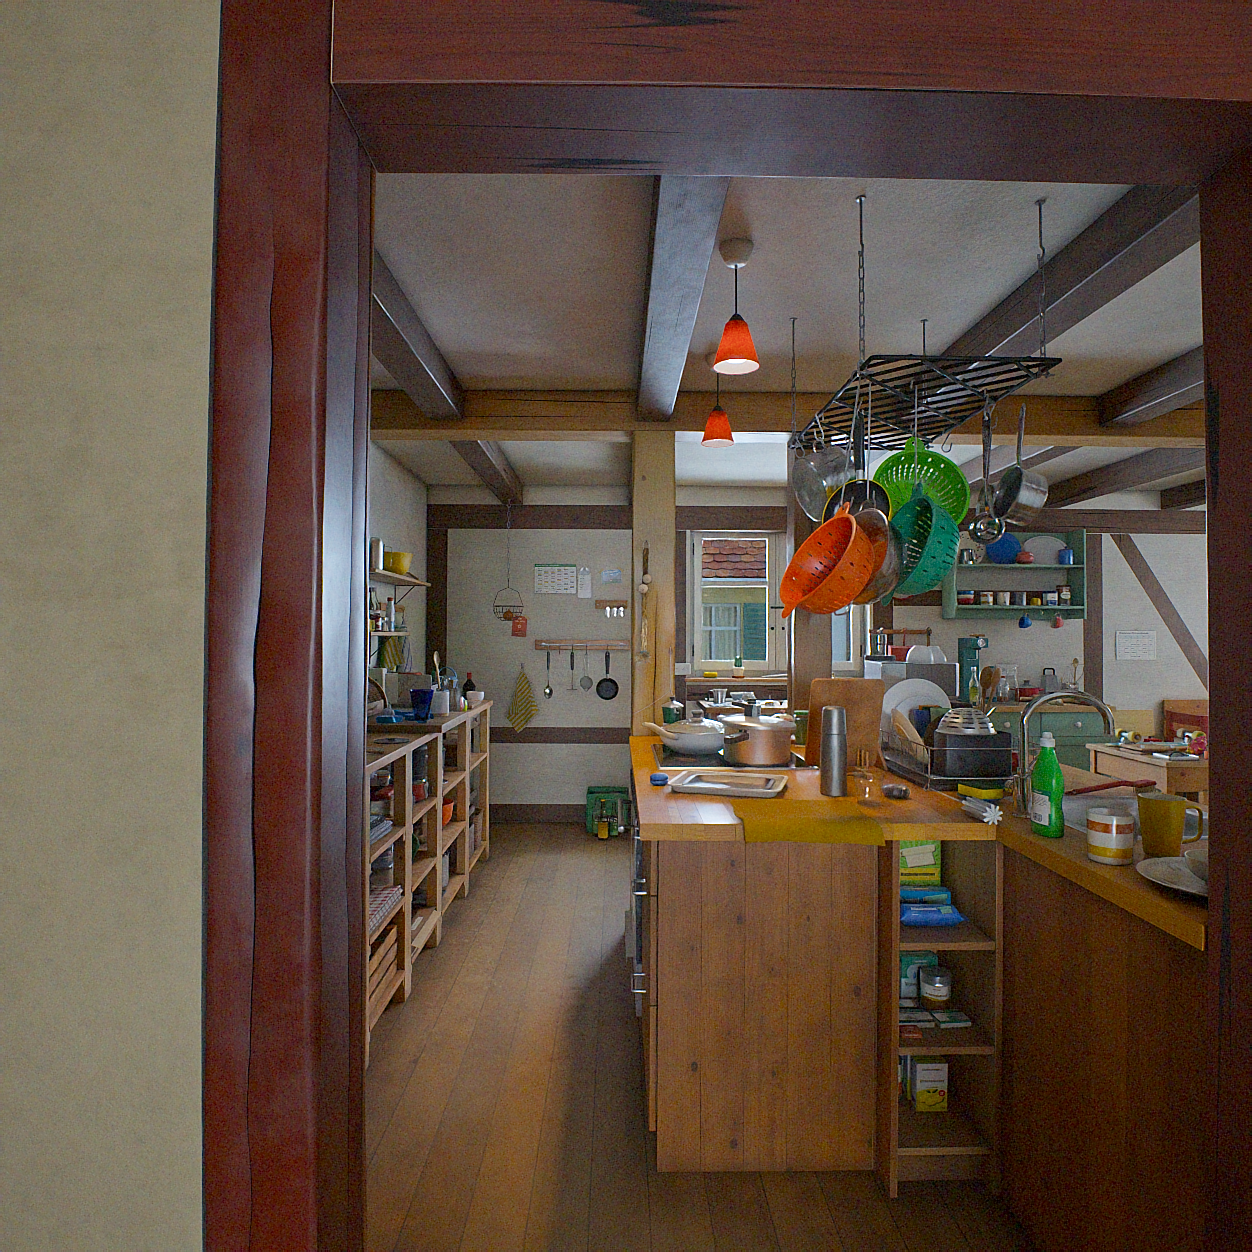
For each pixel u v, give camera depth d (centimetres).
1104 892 143.0
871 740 251.5
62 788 96.9
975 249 218.0
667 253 193.6
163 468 97.8
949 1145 187.9
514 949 334.5
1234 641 112.8
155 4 98.9
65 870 96.7
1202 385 289.6
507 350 299.5
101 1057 96.3
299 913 97.1
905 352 298.7
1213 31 100.0
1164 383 306.3
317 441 98.4
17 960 96.5
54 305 98.1
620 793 562.6
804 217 202.4
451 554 567.9
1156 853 155.0
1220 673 115.5
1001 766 225.4
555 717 566.3
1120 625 571.3
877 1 99.6
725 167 117.0
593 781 565.6
